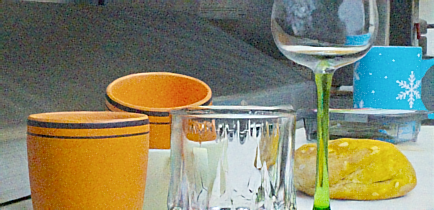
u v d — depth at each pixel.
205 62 1.534
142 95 0.865
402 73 1.651
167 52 1.469
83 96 1.072
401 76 1.651
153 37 1.517
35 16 1.287
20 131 0.890
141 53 1.383
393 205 0.959
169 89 0.866
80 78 1.128
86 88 1.104
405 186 0.996
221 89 1.419
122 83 0.851
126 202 0.707
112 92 0.839
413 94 1.663
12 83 0.997
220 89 1.416
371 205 0.958
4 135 0.864
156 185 0.807
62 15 1.363
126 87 0.855
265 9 2.010
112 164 0.697
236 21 2.026
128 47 1.379
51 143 0.696
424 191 1.047
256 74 1.641
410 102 1.660
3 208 0.862
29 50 1.132
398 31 2.253
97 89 1.121
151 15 1.668
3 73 1.012
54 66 1.122
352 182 0.975
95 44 1.304
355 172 0.973
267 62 1.791
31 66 1.080
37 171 0.706
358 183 0.975
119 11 1.572
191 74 1.414
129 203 0.710
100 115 0.761
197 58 1.532
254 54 1.801
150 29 1.561
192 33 1.698
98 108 1.059
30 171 0.714
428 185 1.089
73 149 0.692
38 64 1.099
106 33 1.392
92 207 0.697
